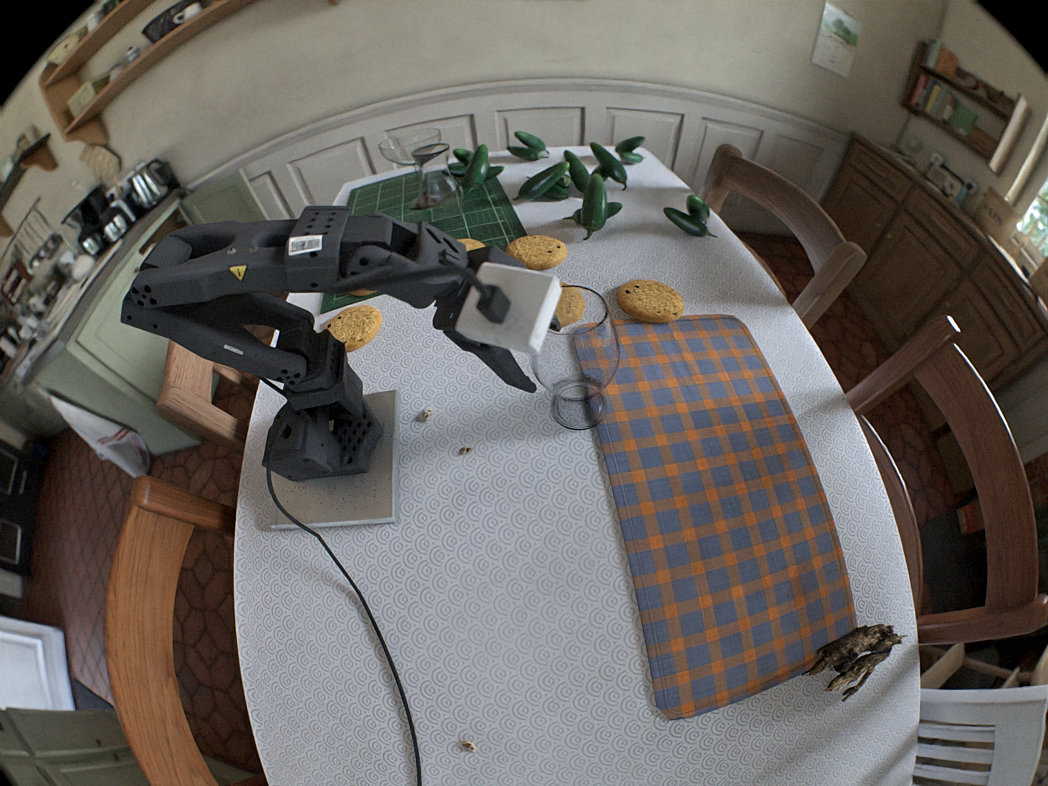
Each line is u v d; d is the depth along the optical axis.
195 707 0.718
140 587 0.197
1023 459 0.695
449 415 0.344
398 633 0.259
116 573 0.173
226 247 0.130
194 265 0.118
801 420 0.331
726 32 0.624
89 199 0.490
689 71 0.854
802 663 0.225
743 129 1.099
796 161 1.214
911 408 1.188
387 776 0.198
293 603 0.267
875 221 1.111
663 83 0.929
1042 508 0.498
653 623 0.256
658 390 0.346
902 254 1.028
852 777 0.153
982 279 0.621
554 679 0.242
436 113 0.995
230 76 0.504
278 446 0.241
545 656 0.251
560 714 0.229
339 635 0.256
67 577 0.853
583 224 0.443
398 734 0.219
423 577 0.280
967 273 0.697
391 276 0.105
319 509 0.292
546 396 0.350
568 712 0.229
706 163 1.310
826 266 0.348
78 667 0.609
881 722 0.177
